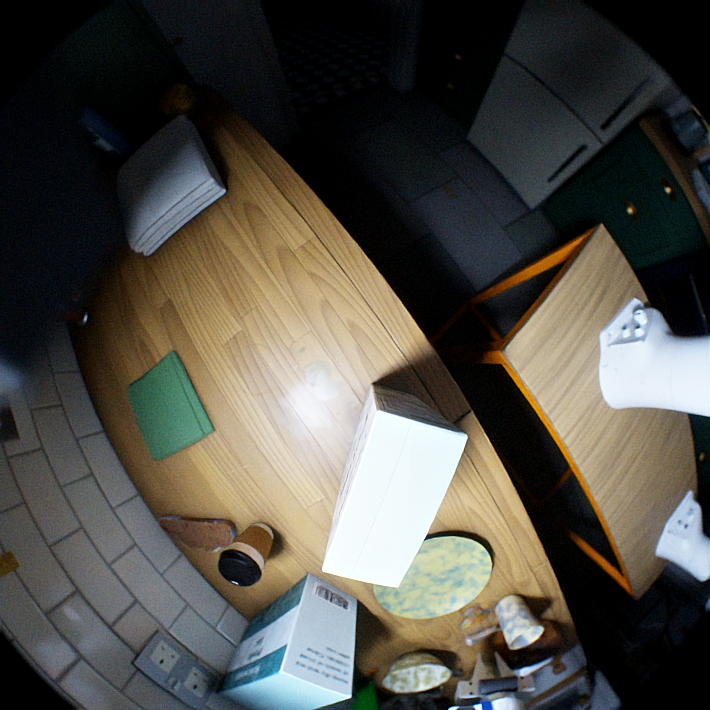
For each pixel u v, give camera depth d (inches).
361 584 14.77
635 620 23.65
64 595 5.66
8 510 5.41
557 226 44.95
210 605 14.02
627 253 29.87
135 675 5.31
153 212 12.40
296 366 14.59
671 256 20.55
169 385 15.04
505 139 36.41
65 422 12.52
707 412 5.12
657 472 12.55
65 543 7.93
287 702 7.31
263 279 14.58
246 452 14.96
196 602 13.27
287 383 14.65
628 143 16.41
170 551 14.81
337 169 49.23
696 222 12.62
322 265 14.33
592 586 46.69
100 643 5.32
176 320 15.07
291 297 14.50
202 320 14.93
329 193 49.54
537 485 48.10
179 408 15.03
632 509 12.85
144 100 12.33
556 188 35.08
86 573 7.94
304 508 14.83
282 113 39.68
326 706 11.92
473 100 36.70
